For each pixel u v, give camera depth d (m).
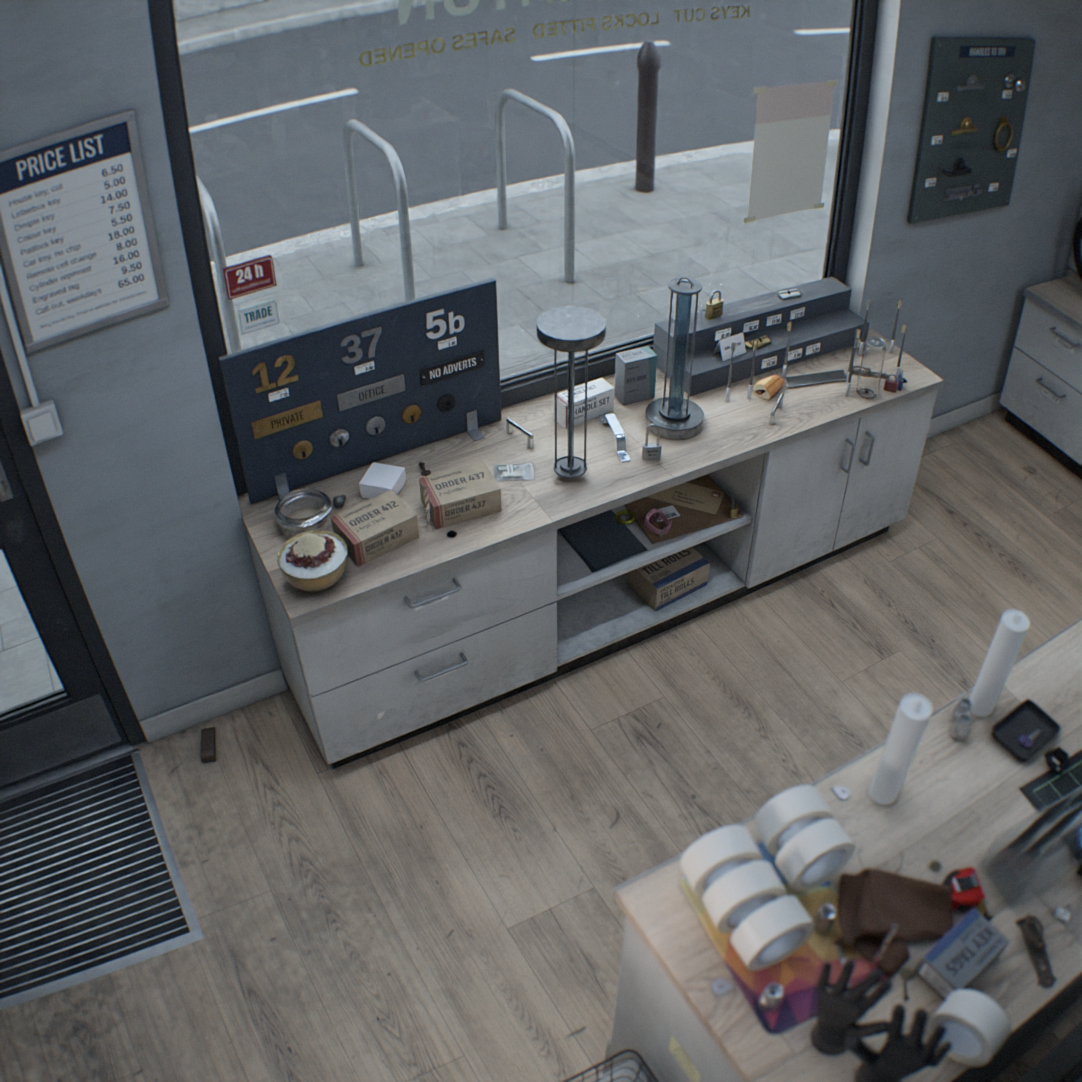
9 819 2.595
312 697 2.507
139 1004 2.219
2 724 2.545
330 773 2.770
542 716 2.922
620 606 3.101
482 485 2.536
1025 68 2.942
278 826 2.636
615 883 2.518
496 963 2.352
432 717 2.777
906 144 2.928
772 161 2.865
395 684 2.627
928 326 3.511
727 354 2.960
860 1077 1.227
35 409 2.076
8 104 1.675
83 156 1.825
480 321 2.622
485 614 2.639
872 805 1.596
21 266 1.888
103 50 1.717
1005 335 3.800
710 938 1.432
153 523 2.439
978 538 3.468
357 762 2.800
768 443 2.779
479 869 2.551
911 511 3.577
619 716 2.920
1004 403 3.921
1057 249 3.654
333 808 2.684
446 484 2.540
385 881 2.520
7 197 1.785
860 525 3.286
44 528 2.279
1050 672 1.792
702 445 2.771
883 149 2.895
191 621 2.675
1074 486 3.692
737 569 3.182
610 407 2.878
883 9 2.644
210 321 2.299
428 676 2.619
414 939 2.398
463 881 2.524
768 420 2.859
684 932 1.441
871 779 1.635
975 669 3.018
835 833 1.434
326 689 2.513
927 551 3.420
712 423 2.847
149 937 2.358
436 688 2.715
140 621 2.586
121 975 2.274
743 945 1.342
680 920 1.456
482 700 2.839
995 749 1.667
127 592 2.513
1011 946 1.383
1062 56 3.022
